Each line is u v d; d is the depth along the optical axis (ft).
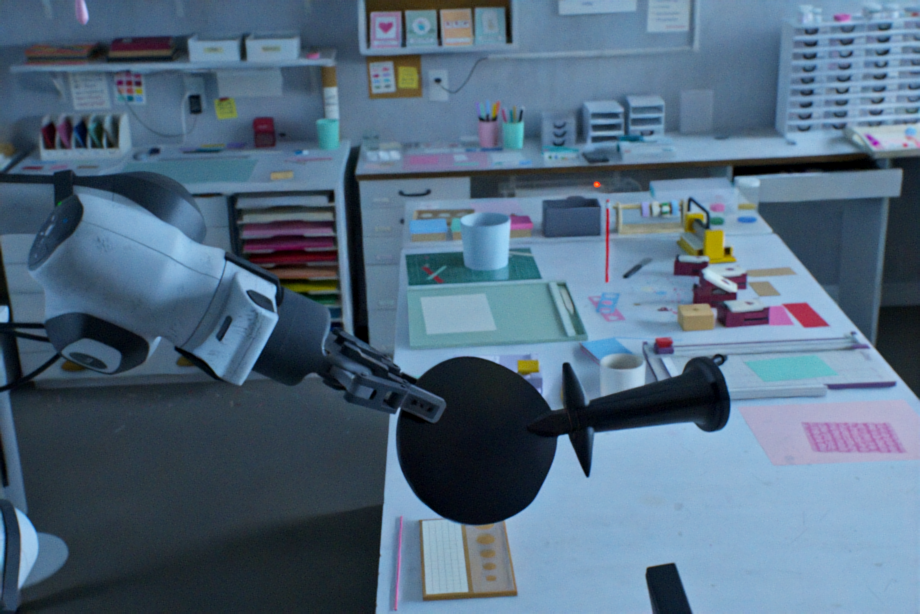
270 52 15.077
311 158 15.274
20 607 11.093
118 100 15.961
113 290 3.314
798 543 5.986
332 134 15.577
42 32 15.675
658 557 5.901
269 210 14.785
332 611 10.858
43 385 15.445
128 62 15.162
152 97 15.954
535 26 15.721
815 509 6.268
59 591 11.342
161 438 14.058
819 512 6.241
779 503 6.329
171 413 14.649
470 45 15.209
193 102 15.852
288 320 3.483
